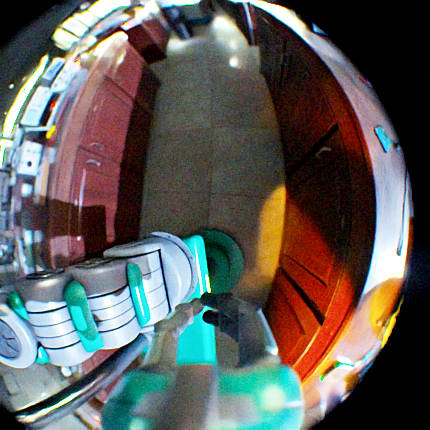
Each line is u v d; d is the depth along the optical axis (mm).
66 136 565
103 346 139
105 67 598
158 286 227
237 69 873
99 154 816
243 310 87
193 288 298
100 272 154
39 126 732
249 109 908
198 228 1166
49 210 583
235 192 1029
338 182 239
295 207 617
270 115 832
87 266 164
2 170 4428
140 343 311
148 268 218
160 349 74
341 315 142
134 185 1180
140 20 504
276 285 752
